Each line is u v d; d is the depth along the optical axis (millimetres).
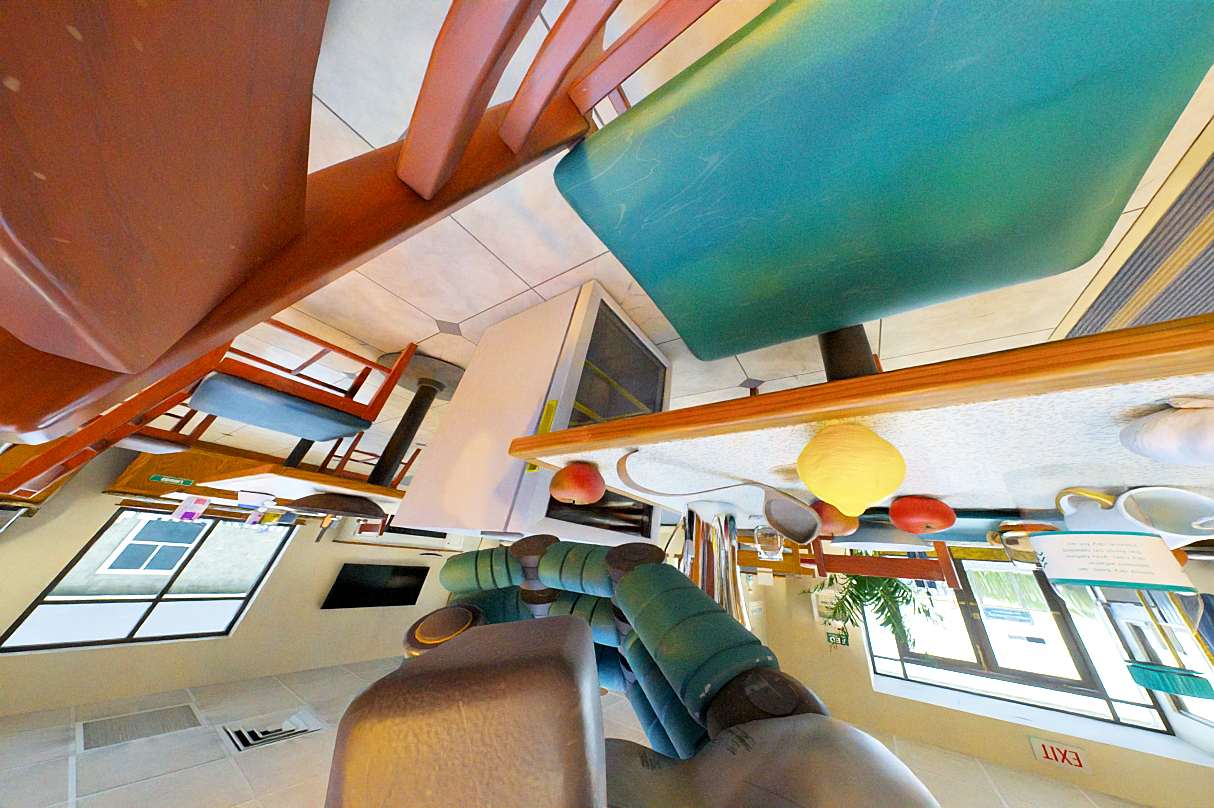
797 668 4276
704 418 291
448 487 751
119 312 66
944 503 419
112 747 2263
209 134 61
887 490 223
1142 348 167
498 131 204
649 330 1097
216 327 97
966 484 375
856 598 2608
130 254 60
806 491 471
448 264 915
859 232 334
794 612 4580
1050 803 2643
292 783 2091
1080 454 273
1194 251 702
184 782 2017
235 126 65
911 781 66
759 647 100
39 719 2477
